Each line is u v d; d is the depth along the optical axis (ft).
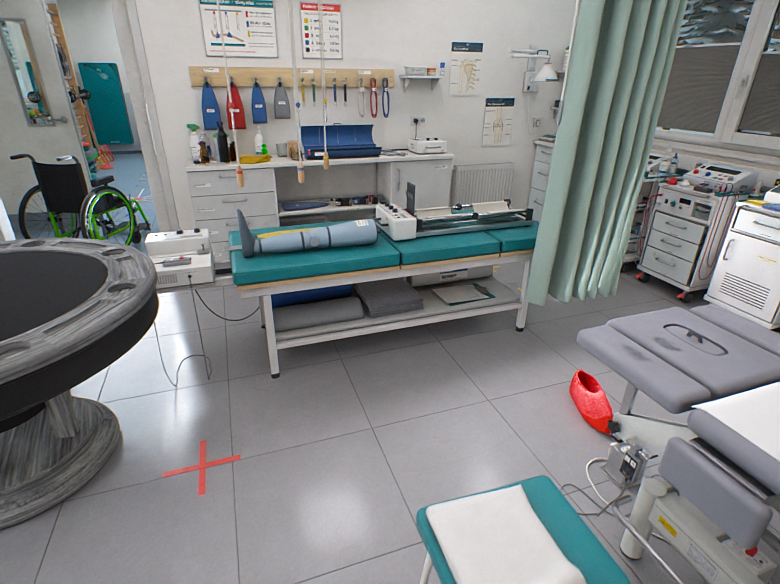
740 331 5.003
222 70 10.942
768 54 10.344
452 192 14.304
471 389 7.672
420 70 12.077
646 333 4.920
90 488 5.765
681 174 11.623
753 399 3.920
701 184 10.207
